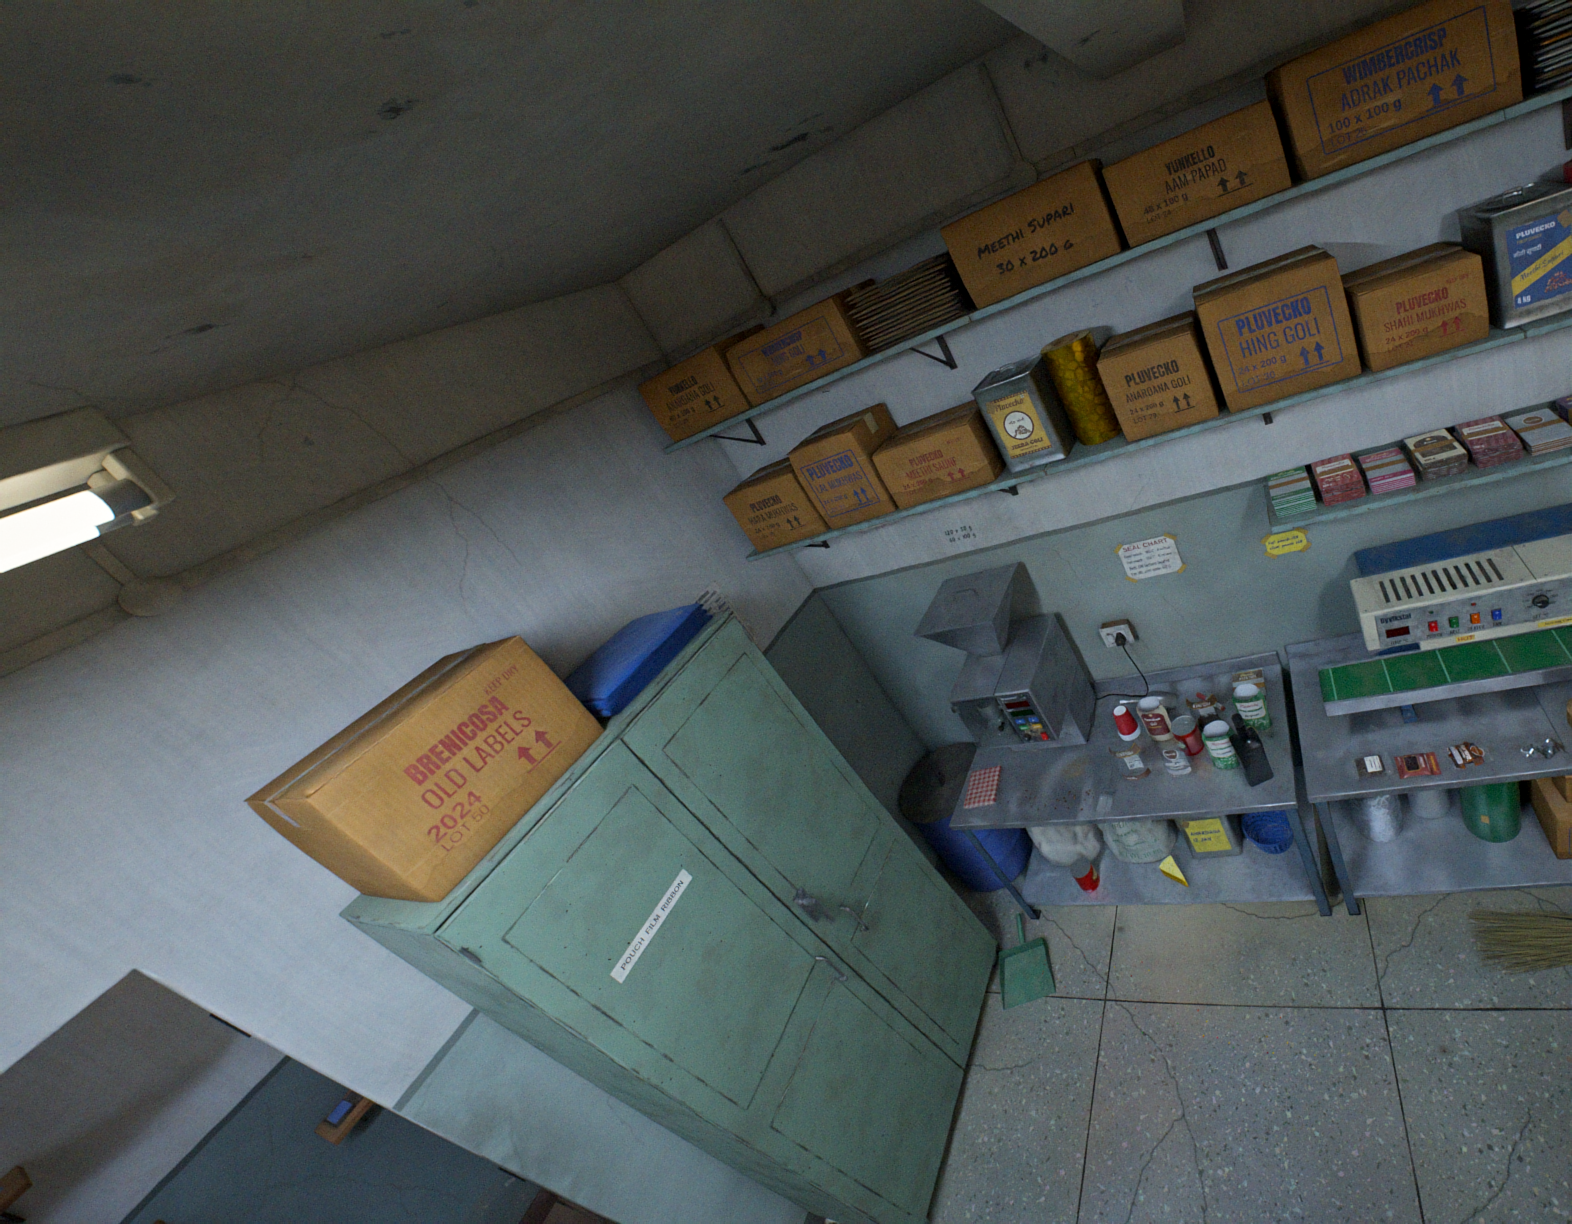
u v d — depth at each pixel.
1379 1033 1.752
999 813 2.200
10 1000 0.790
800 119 1.390
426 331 1.505
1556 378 1.622
